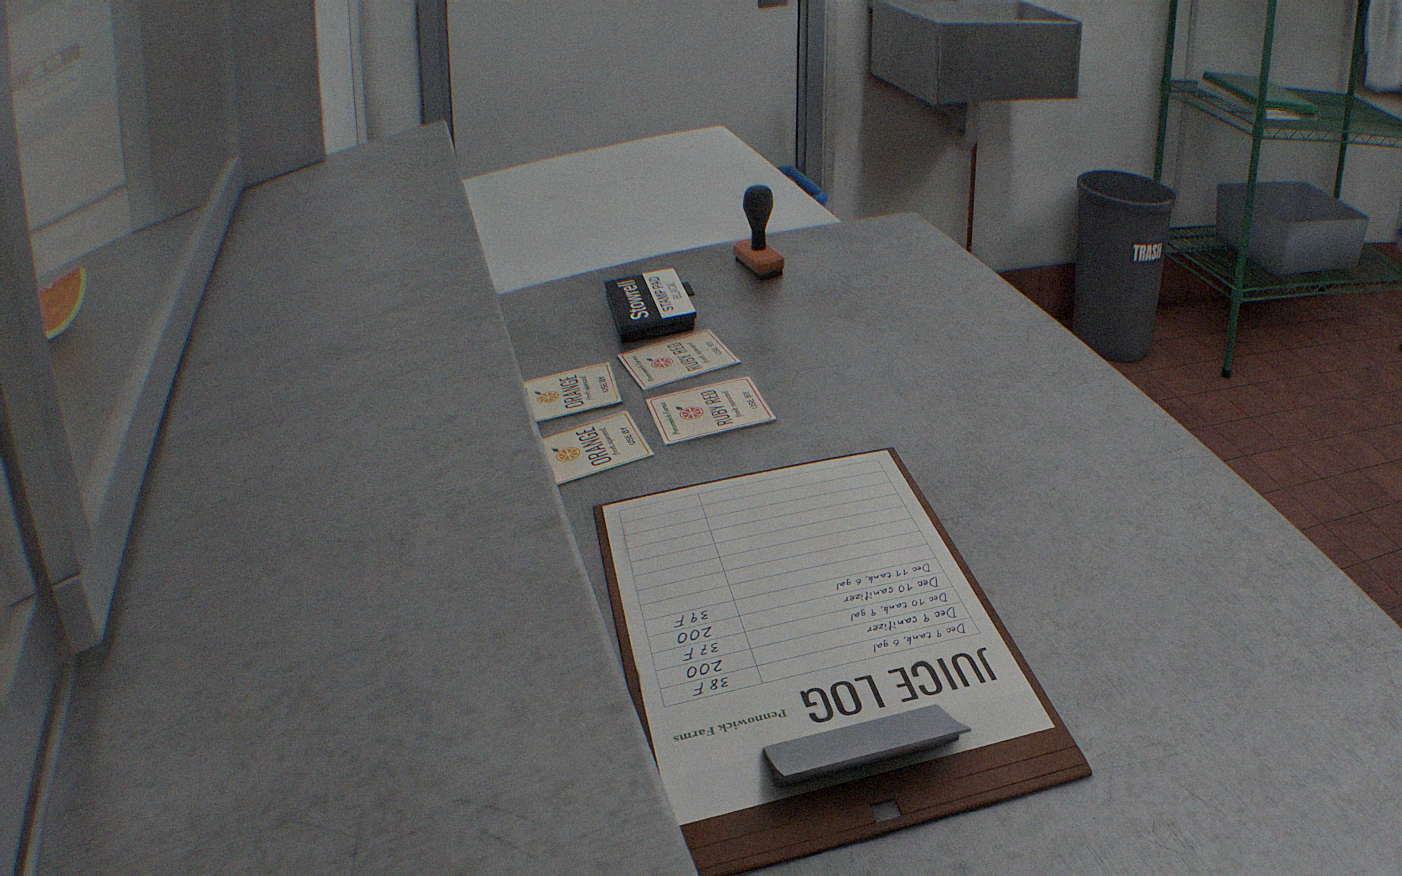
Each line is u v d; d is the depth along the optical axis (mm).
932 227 1183
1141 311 3077
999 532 753
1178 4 2962
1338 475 2801
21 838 277
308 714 330
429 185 744
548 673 351
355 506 419
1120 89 3038
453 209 695
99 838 283
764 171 1424
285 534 404
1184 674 659
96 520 350
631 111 2435
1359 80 3415
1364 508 2692
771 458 807
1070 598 705
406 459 446
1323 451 2888
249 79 759
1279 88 2983
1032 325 1003
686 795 563
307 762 315
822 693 623
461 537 404
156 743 315
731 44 2465
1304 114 2883
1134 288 3026
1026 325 1002
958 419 862
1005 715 618
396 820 302
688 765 578
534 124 2330
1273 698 649
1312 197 3403
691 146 1520
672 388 883
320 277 616
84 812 289
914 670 641
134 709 326
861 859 546
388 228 676
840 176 2796
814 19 2517
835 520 745
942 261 1107
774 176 1407
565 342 947
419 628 364
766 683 626
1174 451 851
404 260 626
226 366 527
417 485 430
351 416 476
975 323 997
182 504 423
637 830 306
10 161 243
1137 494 800
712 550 715
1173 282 3492
